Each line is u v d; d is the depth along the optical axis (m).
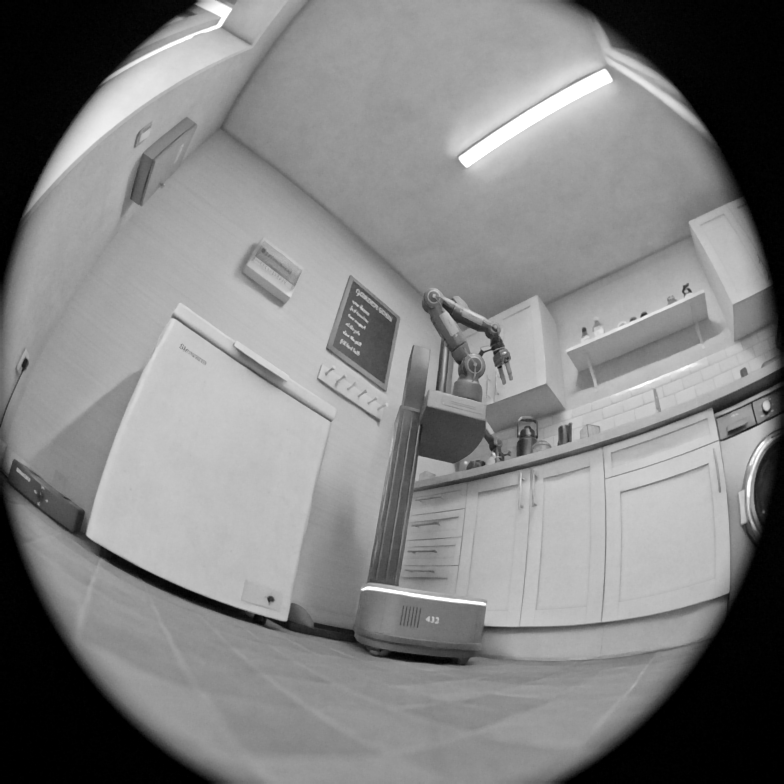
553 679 0.702
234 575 1.020
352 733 0.293
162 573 0.852
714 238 1.371
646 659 0.704
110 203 1.064
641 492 1.174
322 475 1.947
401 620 1.077
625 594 1.024
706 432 1.011
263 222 2.090
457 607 1.119
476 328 1.664
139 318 1.416
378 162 2.148
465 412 1.495
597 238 2.189
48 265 0.758
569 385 2.341
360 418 2.244
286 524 1.213
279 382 1.349
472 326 1.665
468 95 1.652
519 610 1.345
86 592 0.364
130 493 0.856
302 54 1.540
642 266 2.154
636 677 0.501
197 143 1.753
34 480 0.709
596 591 1.125
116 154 0.839
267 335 1.931
